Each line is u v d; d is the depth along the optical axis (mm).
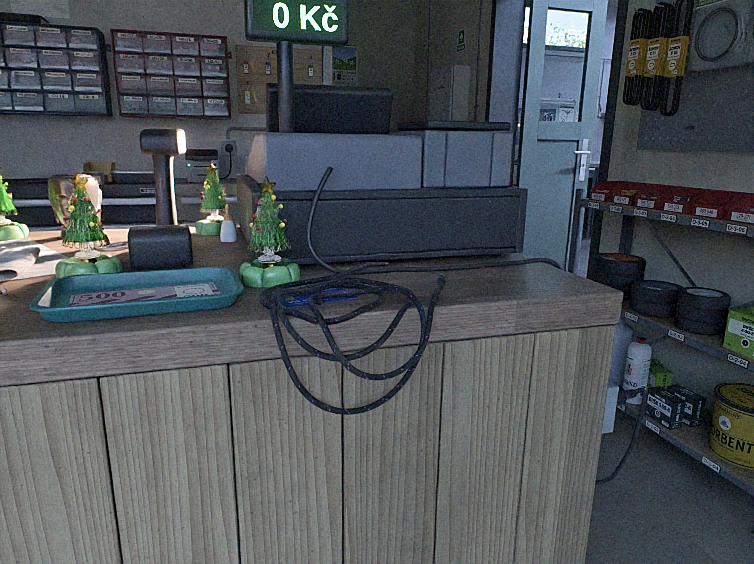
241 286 584
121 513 534
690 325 1761
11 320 519
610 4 6514
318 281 672
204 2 2388
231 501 567
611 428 745
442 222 783
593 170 6230
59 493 511
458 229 793
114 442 515
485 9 3432
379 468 612
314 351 524
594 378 674
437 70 3831
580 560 749
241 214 962
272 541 594
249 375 538
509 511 687
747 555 1485
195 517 559
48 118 2321
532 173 3605
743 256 1863
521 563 716
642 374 2009
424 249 785
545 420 667
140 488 534
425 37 4374
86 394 496
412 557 658
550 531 718
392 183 766
